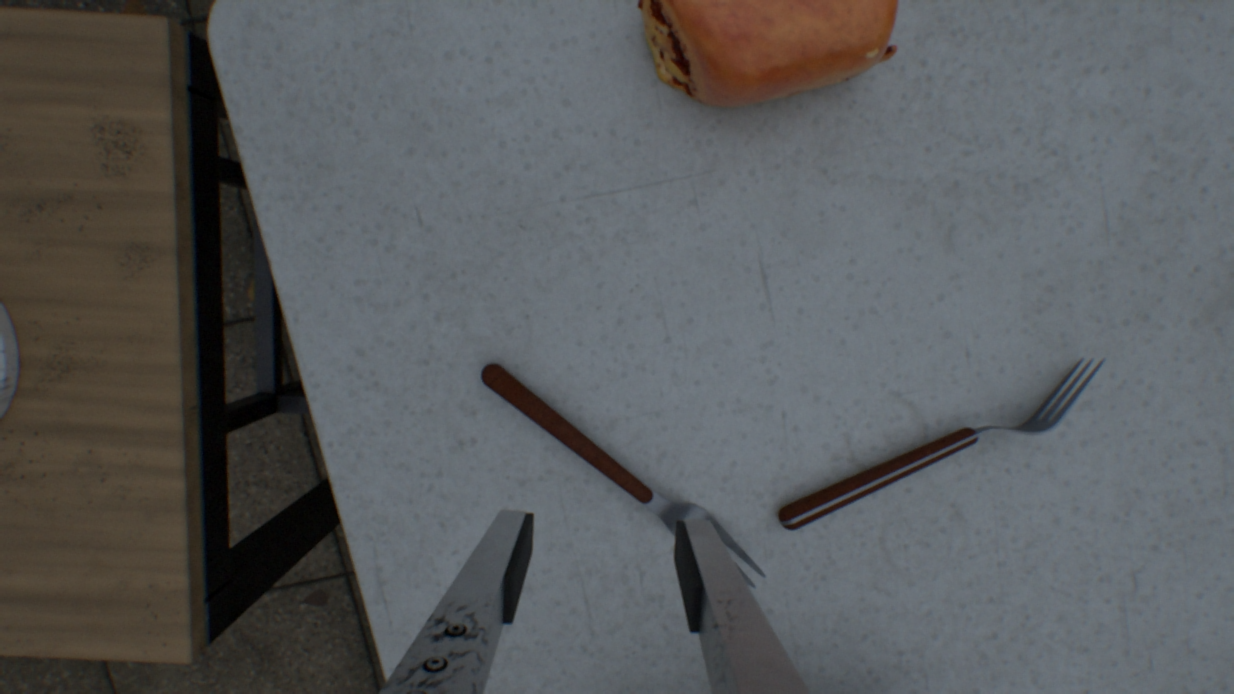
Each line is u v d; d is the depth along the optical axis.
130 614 0.374
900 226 0.349
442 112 0.340
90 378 0.355
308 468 1.130
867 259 0.352
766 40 0.283
